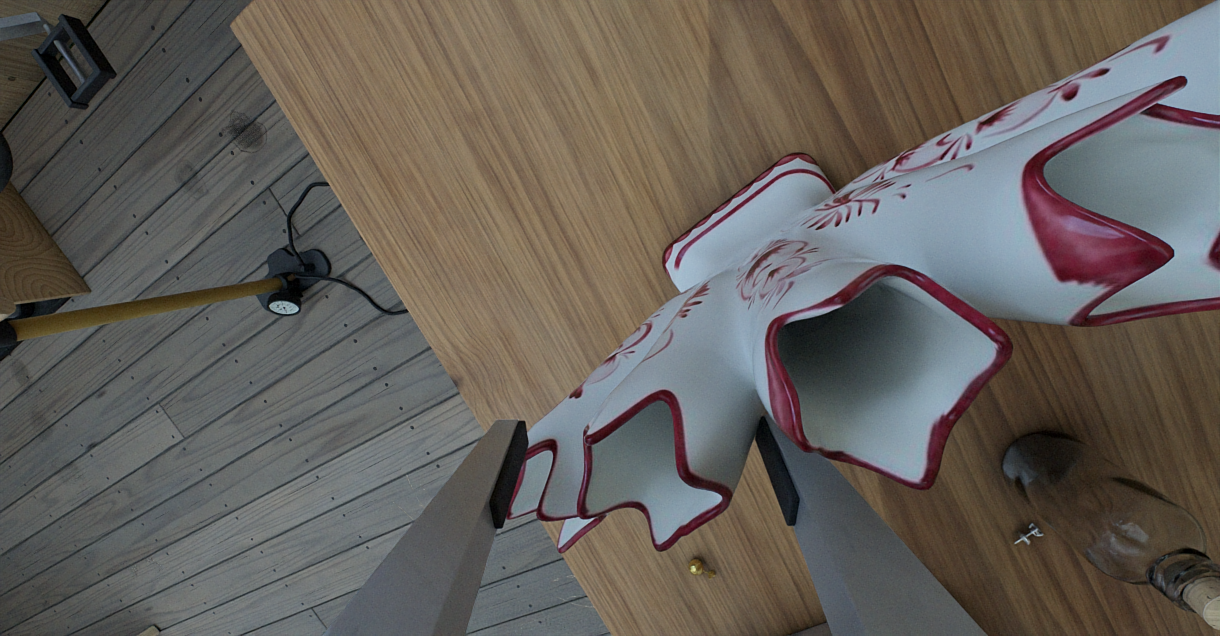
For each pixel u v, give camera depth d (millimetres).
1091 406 241
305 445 1417
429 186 278
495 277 286
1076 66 206
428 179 277
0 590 1970
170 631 1815
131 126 1231
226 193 1231
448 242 286
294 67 274
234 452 1484
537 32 244
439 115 266
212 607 1732
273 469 1471
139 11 1139
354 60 267
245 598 1671
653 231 260
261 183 1202
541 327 289
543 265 278
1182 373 230
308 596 1603
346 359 1301
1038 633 281
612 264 270
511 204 272
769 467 123
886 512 279
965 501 268
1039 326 236
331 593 1576
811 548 99
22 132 1304
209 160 1217
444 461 1332
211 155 1209
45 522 1779
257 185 1206
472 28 250
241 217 1242
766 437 125
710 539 307
